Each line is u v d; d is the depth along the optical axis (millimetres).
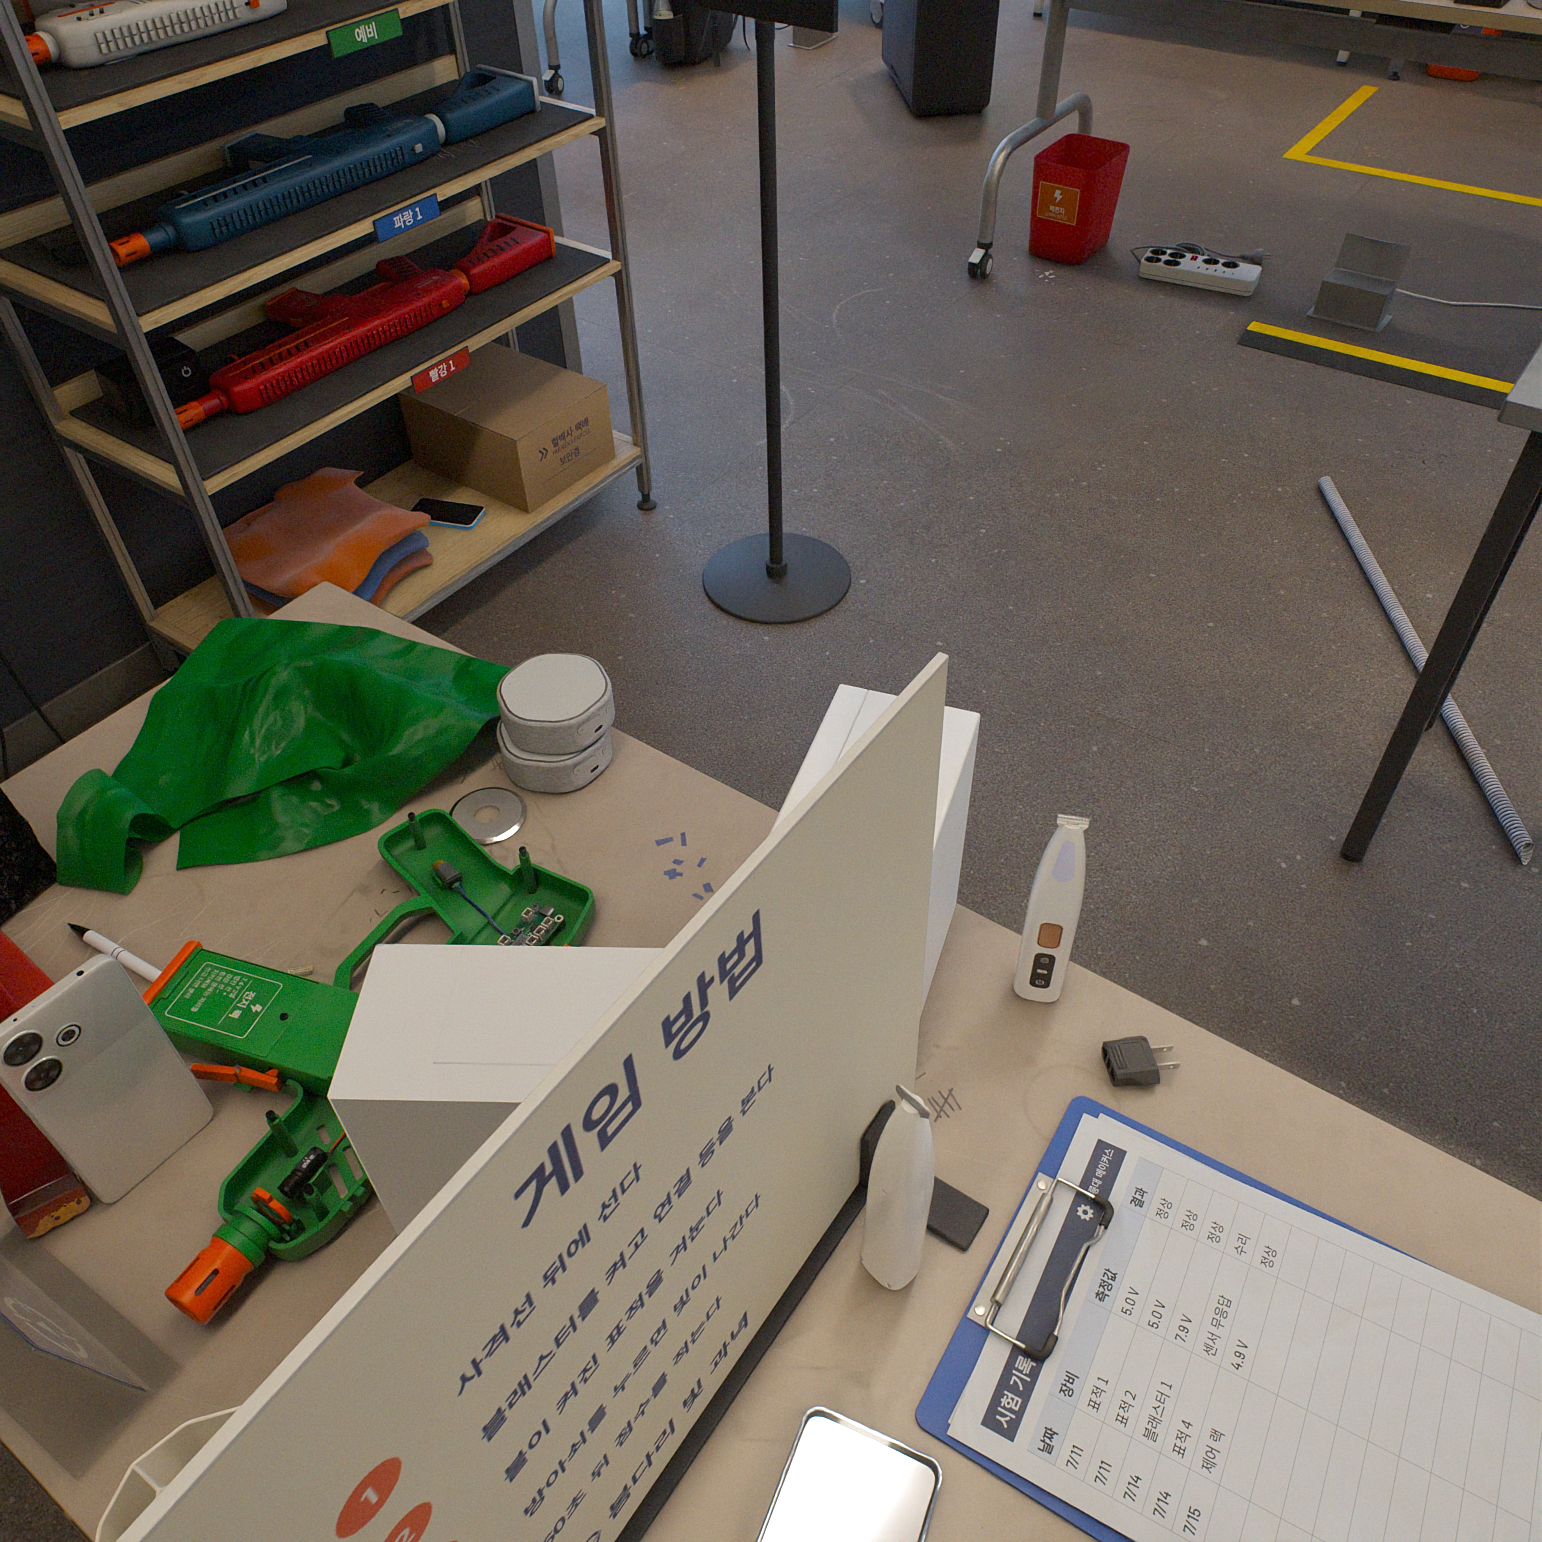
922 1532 626
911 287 3245
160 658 2166
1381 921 1795
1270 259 3309
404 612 2122
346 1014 811
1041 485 2593
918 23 3897
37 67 1499
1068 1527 634
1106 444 2698
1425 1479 640
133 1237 749
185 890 935
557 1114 407
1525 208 3487
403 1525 429
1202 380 2879
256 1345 704
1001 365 2949
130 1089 735
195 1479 323
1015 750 2051
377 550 2079
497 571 2423
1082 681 2166
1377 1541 622
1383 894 1828
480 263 2088
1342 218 3476
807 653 2234
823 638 2262
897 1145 621
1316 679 2157
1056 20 3046
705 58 4541
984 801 1973
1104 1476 644
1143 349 2987
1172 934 1785
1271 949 1764
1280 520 2487
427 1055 611
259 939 902
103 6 1504
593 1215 460
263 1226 714
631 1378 559
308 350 1882
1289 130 3942
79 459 1898
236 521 2221
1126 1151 769
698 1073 490
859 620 2296
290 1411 346
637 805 987
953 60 3971
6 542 1912
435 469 2402
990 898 1837
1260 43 4535
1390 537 2439
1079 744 2058
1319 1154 771
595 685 982
